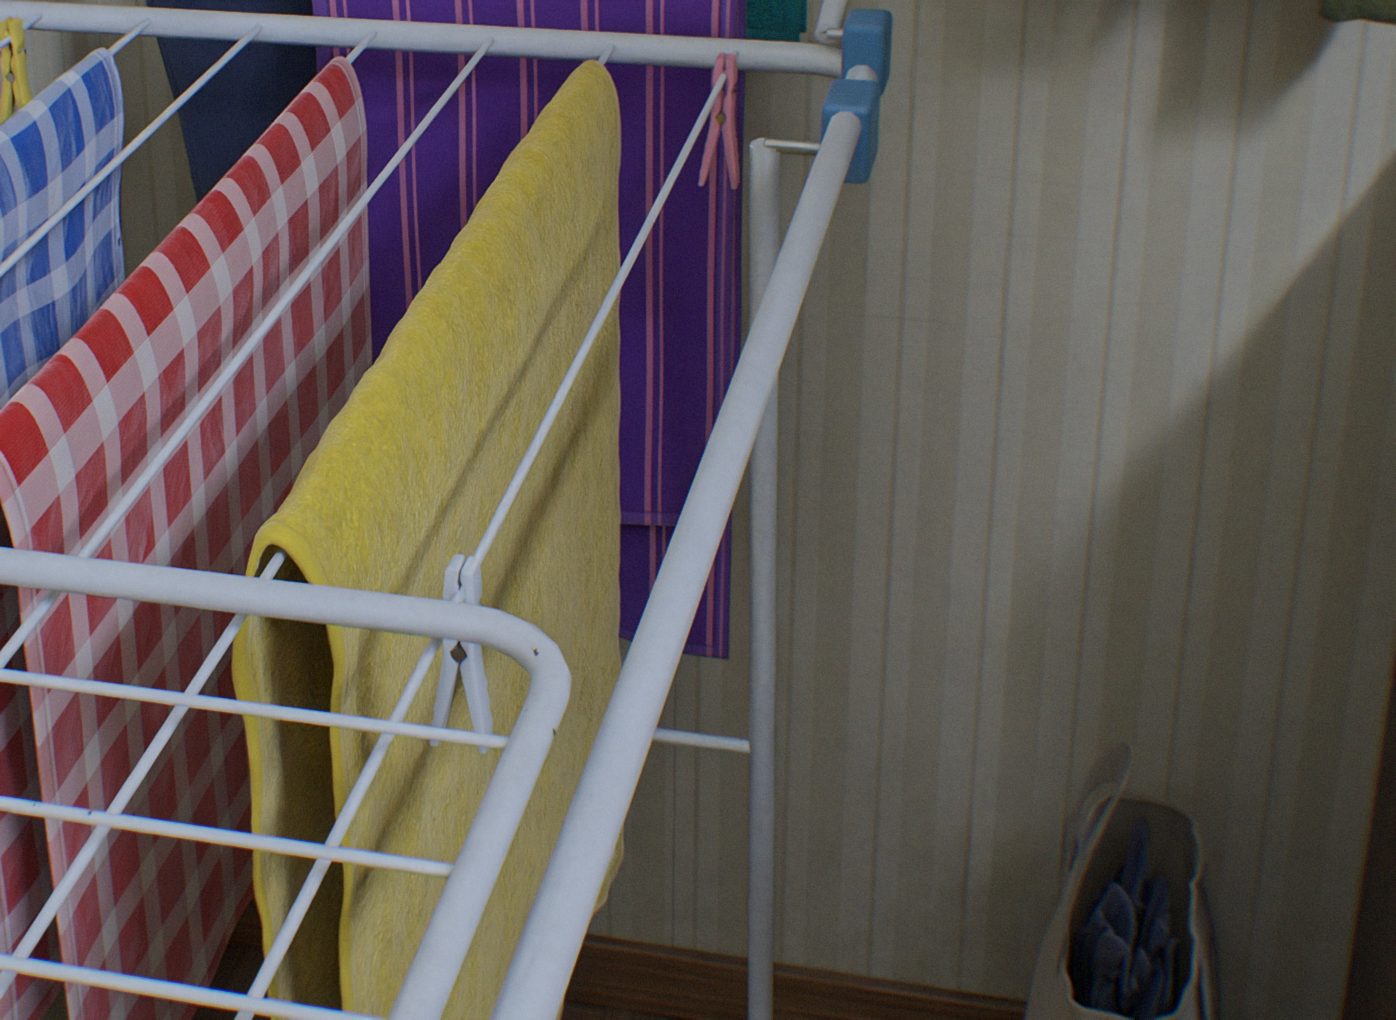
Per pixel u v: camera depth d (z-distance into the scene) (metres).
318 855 0.662
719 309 1.401
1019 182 1.603
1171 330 1.614
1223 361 1.612
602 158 1.231
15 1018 1.026
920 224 1.634
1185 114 1.554
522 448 1.104
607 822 0.691
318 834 0.963
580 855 0.674
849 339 1.681
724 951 1.918
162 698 0.732
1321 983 1.778
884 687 1.783
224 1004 0.609
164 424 1.048
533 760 0.691
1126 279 1.609
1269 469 1.633
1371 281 1.563
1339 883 1.742
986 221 1.620
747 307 1.693
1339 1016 1.785
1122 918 1.605
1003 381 1.662
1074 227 1.604
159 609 1.062
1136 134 1.568
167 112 1.237
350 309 1.296
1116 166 1.580
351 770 0.876
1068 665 1.733
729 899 1.897
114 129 1.313
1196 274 1.594
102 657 1.005
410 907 0.973
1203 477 1.648
